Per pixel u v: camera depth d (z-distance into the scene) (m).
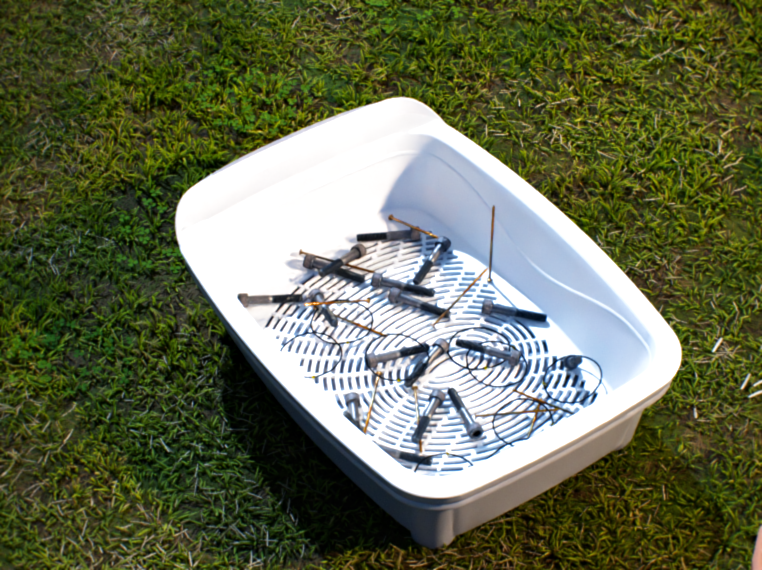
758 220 2.559
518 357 2.332
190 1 2.835
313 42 2.774
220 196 2.378
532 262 2.396
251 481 2.272
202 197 2.369
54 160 2.620
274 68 2.742
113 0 2.833
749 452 2.312
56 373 2.377
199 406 2.350
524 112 2.683
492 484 2.129
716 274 2.497
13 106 2.689
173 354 2.394
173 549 2.216
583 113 2.679
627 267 2.503
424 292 2.408
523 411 2.289
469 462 2.238
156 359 2.378
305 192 2.427
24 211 2.558
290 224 2.438
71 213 2.539
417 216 2.501
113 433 2.317
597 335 2.329
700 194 2.589
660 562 2.210
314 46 2.772
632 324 2.275
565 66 2.732
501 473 2.119
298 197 2.425
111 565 2.200
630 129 2.668
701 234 2.536
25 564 2.197
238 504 2.258
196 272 2.305
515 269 2.420
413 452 2.258
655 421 2.342
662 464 2.300
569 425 2.162
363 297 2.411
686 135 2.654
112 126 2.663
